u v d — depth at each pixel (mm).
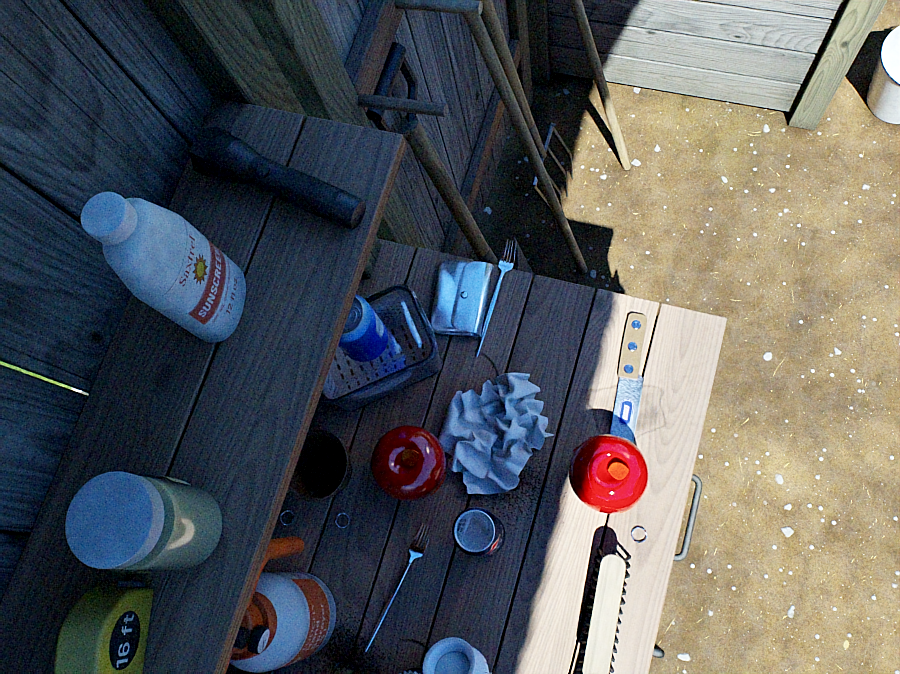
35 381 623
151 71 665
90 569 642
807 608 1790
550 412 1106
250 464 647
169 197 733
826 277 2004
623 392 1091
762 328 1991
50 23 551
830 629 1771
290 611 925
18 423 616
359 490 1115
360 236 693
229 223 717
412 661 1037
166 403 675
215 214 722
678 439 1068
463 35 1544
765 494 1875
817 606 1789
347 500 1113
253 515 634
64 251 618
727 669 1779
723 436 1929
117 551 523
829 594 1792
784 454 1895
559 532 1056
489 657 1024
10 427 609
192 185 736
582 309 1142
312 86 934
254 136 741
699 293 2043
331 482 1123
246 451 651
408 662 1038
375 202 701
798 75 1969
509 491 1082
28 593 644
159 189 715
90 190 630
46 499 666
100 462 668
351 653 1051
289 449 646
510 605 1054
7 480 620
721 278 2045
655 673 1799
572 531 1054
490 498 1084
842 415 1901
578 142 2224
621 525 1047
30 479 645
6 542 636
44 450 653
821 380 1932
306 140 731
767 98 2090
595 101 2254
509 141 2258
